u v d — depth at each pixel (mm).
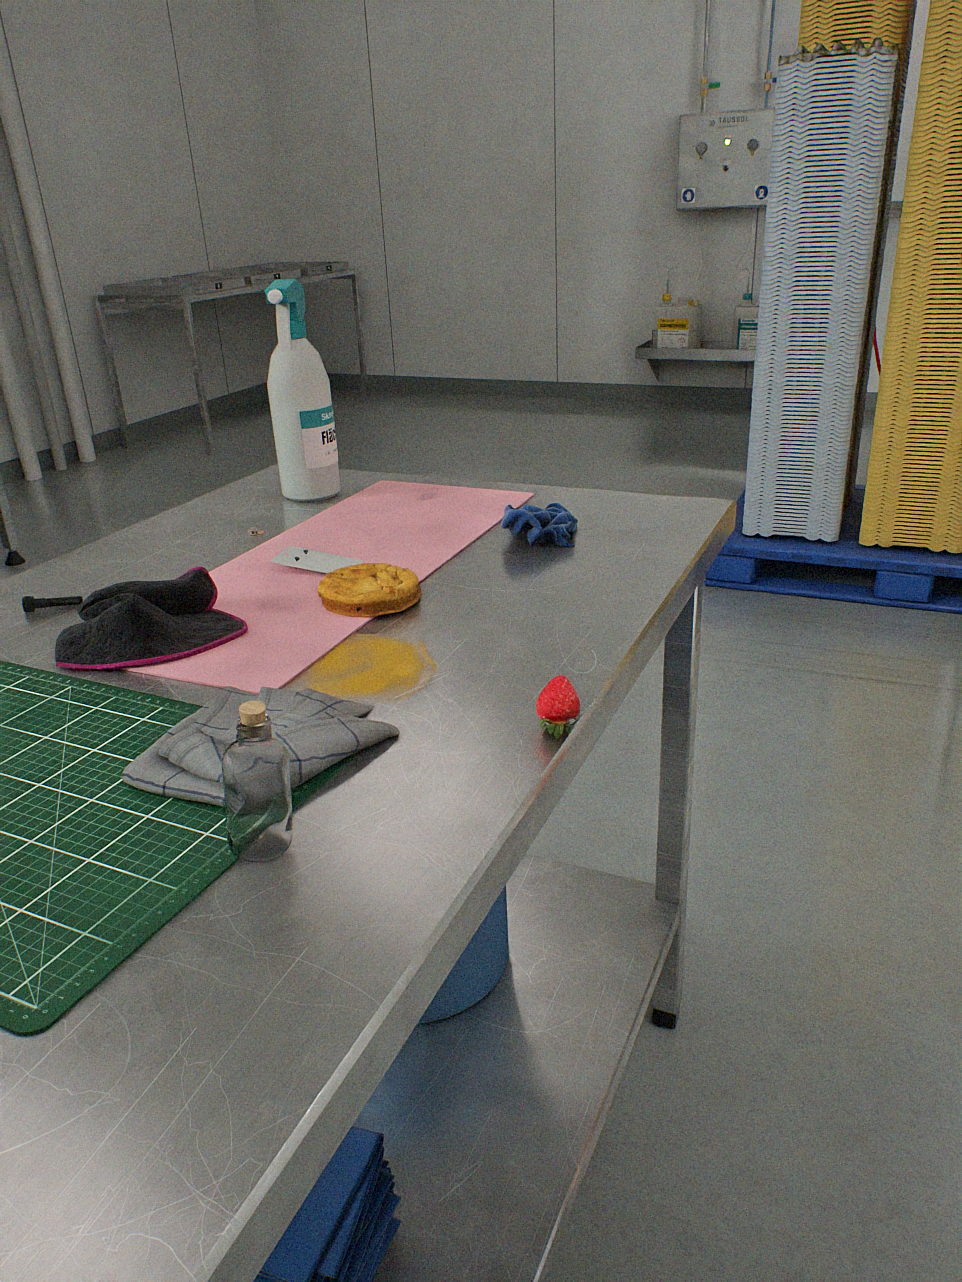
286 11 5898
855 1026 1554
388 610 944
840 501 3051
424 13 5591
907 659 2698
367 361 6609
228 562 1098
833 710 2460
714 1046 1528
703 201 5246
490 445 5118
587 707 768
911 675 2613
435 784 677
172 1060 471
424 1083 1182
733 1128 1398
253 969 523
